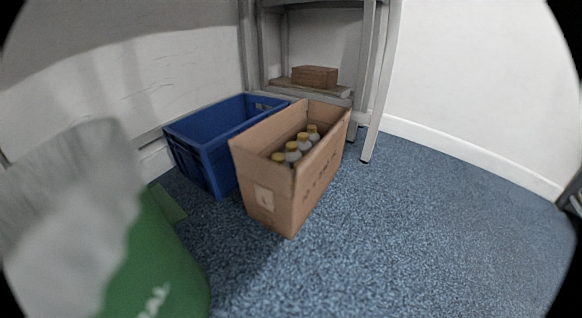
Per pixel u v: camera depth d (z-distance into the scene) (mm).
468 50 462
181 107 624
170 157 639
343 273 348
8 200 80
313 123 612
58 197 168
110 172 107
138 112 489
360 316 268
